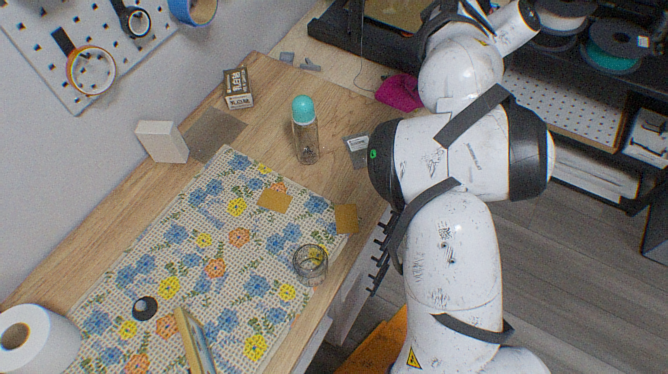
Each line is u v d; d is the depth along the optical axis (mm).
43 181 799
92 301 811
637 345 1523
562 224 1779
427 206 442
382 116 1056
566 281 1649
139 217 910
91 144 860
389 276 1664
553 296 1618
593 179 1787
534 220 1790
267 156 993
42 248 864
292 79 1126
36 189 794
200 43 1014
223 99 1089
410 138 490
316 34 1267
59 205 855
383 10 1220
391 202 501
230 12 1061
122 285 828
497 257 447
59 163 813
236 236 882
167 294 818
